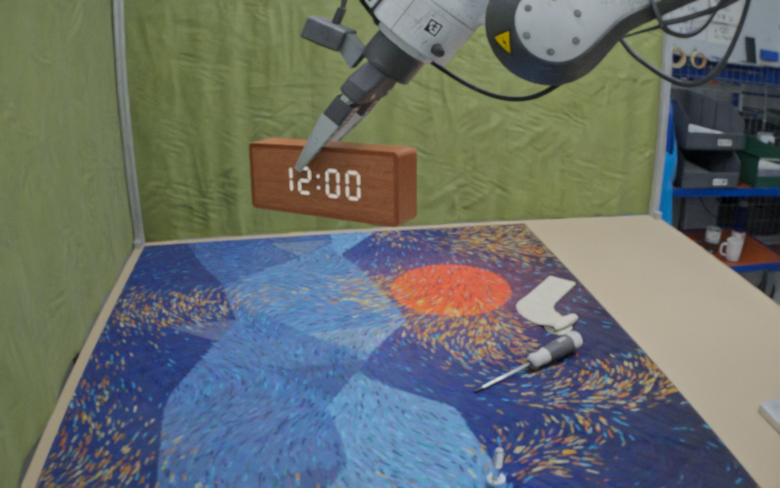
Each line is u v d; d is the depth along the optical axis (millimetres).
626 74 1477
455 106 1461
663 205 2522
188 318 1127
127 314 1138
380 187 621
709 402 856
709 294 1186
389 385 936
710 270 1293
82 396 890
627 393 893
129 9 1272
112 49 1270
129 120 1354
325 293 1220
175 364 984
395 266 1332
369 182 626
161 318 1126
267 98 1394
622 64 1468
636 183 1597
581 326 1085
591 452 776
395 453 793
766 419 798
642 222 1575
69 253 1017
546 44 465
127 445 791
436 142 1486
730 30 2800
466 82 637
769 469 702
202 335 1071
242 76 1371
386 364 989
